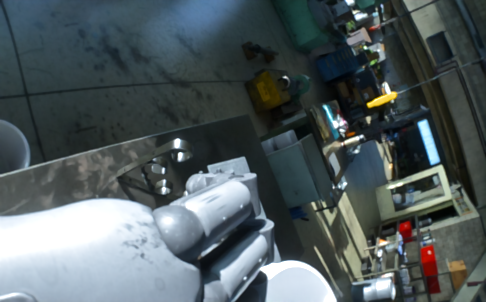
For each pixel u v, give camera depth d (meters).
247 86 3.128
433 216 7.168
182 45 2.448
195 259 0.077
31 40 1.272
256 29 4.106
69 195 0.464
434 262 3.498
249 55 3.424
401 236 4.903
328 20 4.766
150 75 2.002
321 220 3.638
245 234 0.114
